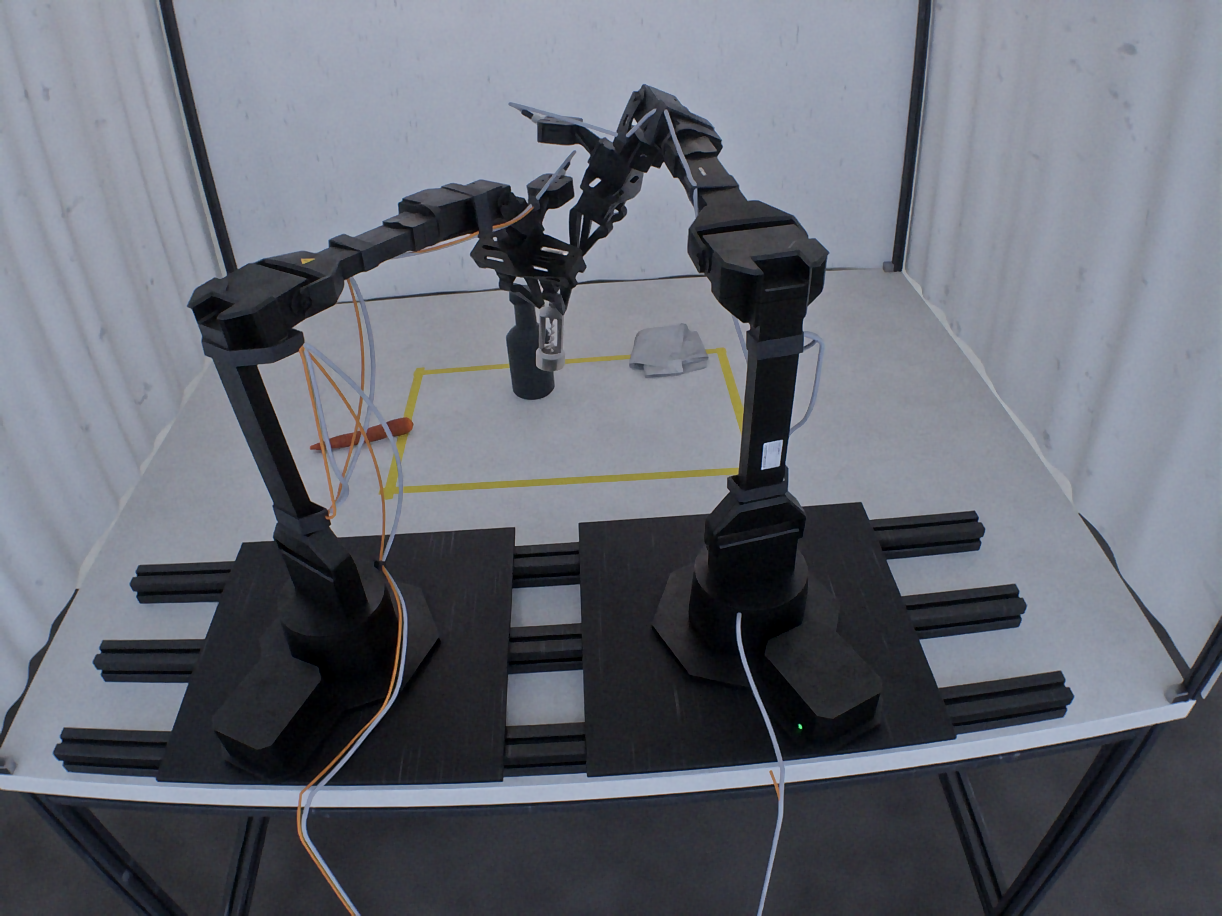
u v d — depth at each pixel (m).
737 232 0.730
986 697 0.860
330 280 0.716
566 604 1.056
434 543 1.089
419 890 1.621
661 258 1.774
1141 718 0.863
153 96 1.387
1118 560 1.043
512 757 0.833
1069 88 1.053
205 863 1.656
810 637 0.863
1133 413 0.999
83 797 0.887
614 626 0.962
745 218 0.744
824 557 1.033
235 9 1.408
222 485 1.285
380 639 0.903
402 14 1.446
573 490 1.237
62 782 0.842
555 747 0.840
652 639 0.943
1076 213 1.090
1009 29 1.201
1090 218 1.052
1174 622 0.929
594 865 1.661
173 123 1.464
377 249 0.790
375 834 1.729
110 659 0.943
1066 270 1.137
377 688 0.889
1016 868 1.567
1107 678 0.899
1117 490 1.049
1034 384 1.266
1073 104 1.053
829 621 0.937
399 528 1.186
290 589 0.914
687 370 1.486
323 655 0.870
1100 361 1.082
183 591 1.071
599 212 0.939
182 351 1.522
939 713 0.835
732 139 1.623
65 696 0.942
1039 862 1.157
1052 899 1.498
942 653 0.955
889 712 0.842
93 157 1.189
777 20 1.490
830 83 1.571
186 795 0.851
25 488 1.007
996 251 1.365
